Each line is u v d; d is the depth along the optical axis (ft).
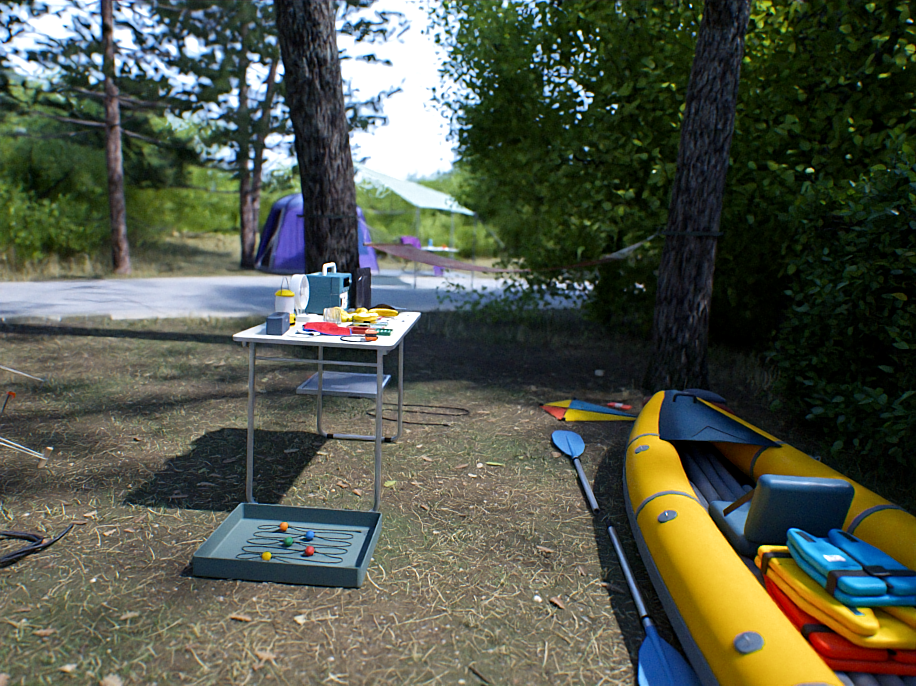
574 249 24.462
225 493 8.447
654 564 6.174
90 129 48.918
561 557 7.181
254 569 6.353
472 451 10.627
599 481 9.583
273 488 8.694
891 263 9.517
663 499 6.973
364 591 6.325
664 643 5.635
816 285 11.611
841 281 10.993
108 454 9.572
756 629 4.640
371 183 82.041
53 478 8.599
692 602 5.273
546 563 7.035
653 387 15.333
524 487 9.165
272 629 5.654
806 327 12.647
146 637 5.452
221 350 17.946
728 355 21.205
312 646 5.450
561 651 5.534
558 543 7.548
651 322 26.441
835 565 5.511
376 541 7.231
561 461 10.363
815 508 6.535
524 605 6.229
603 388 15.750
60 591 6.052
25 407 11.716
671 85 15.883
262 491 8.575
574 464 10.183
